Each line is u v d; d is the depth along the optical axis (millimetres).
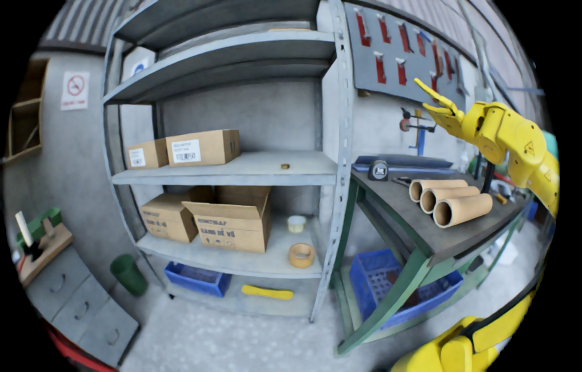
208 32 588
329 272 514
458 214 171
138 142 862
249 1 386
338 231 451
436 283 532
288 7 463
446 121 225
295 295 784
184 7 331
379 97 695
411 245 308
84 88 392
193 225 711
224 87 705
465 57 413
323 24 578
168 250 596
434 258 158
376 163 464
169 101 765
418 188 335
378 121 740
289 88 726
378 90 607
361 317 531
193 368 333
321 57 440
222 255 611
